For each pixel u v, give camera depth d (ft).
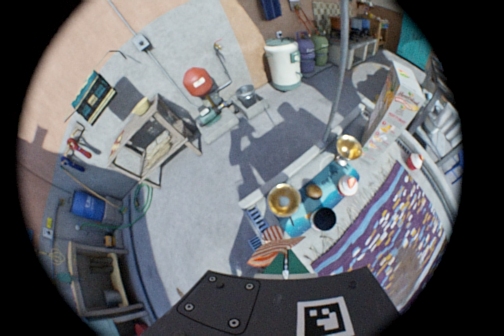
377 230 0.739
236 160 3.956
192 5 1.894
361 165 1.126
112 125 3.203
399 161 0.875
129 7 1.033
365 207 0.926
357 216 0.931
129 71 2.479
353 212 0.969
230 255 2.713
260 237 1.229
